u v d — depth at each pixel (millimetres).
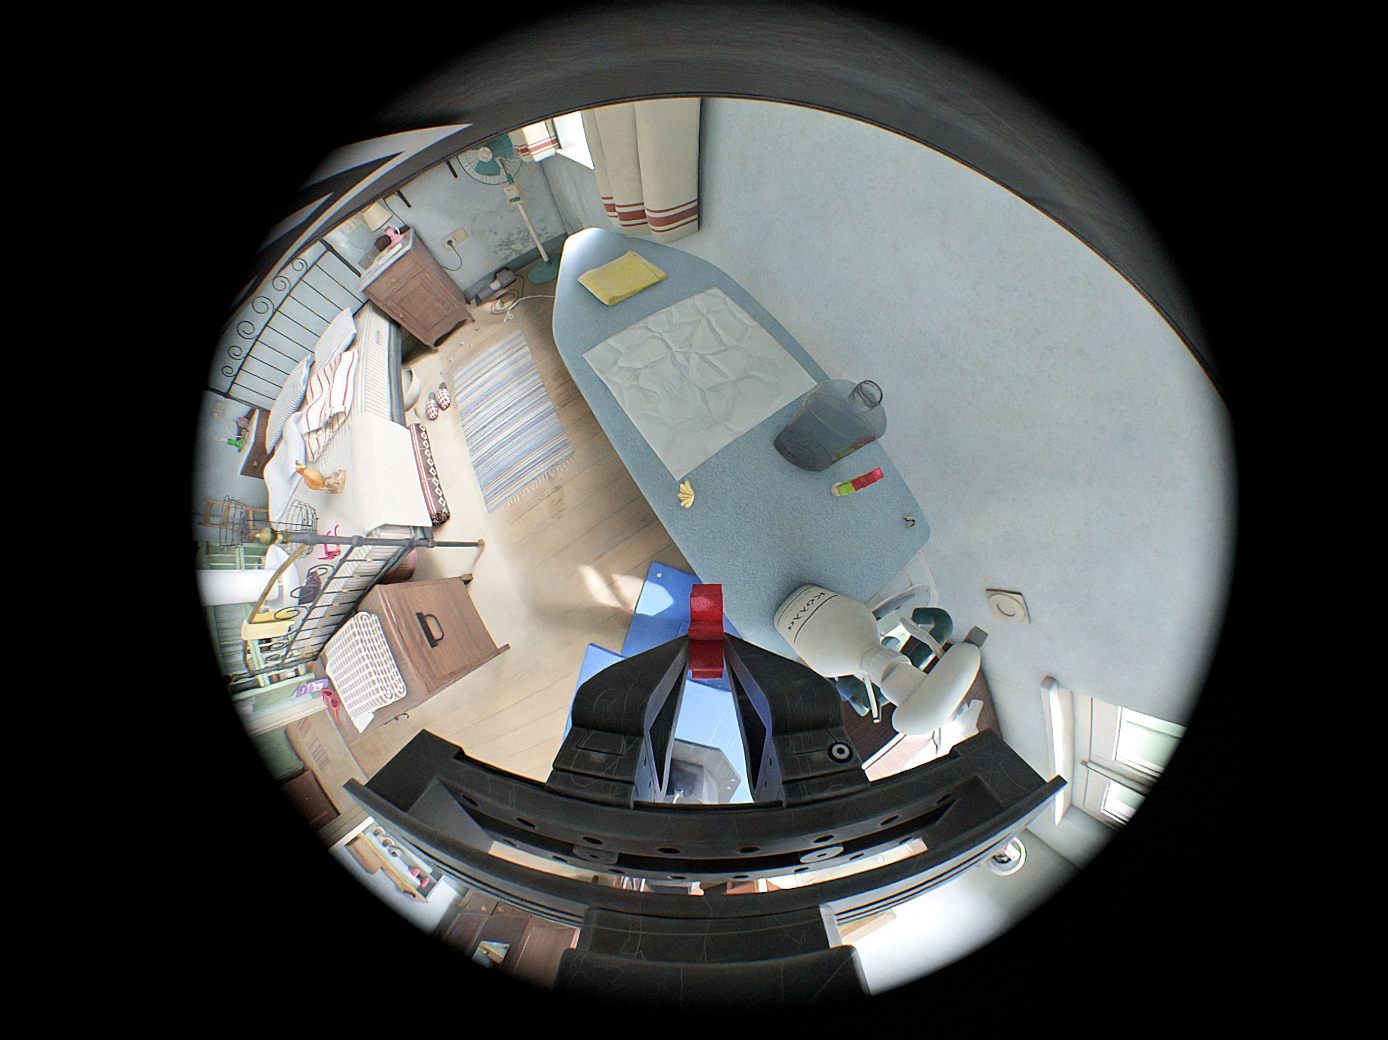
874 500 392
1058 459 187
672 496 373
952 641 550
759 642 349
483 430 1214
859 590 369
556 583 1137
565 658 1082
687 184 330
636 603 1152
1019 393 202
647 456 379
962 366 254
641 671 72
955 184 114
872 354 375
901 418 403
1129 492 111
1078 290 87
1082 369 121
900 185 156
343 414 588
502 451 1205
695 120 211
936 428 348
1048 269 101
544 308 1366
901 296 266
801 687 60
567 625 1110
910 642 666
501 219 997
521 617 1094
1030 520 255
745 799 324
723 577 360
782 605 351
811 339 472
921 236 187
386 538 609
